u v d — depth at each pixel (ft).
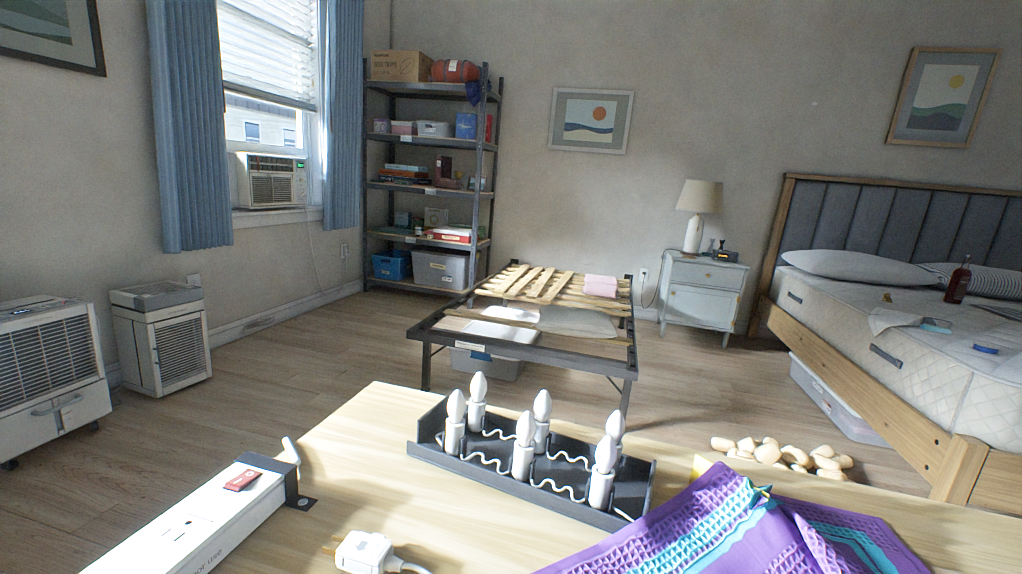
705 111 10.249
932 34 8.920
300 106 8.992
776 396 7.835
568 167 11.318
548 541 1.283
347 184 10.144
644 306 11.671
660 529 1.297
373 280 11.779
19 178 4.913
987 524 1.527
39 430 4.600
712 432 6.446
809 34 9.422
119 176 5.883
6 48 4.614
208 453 5.013
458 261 11.138
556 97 10.923
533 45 10.842
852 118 9.580
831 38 9.344
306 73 9.054
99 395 5.139
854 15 9.158
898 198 9.549
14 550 3.639
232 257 7.818
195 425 5.498
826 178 9.757
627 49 10.350
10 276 4.960
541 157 11.429
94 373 5.059
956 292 7.376
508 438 1.710
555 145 11.192
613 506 1.399
